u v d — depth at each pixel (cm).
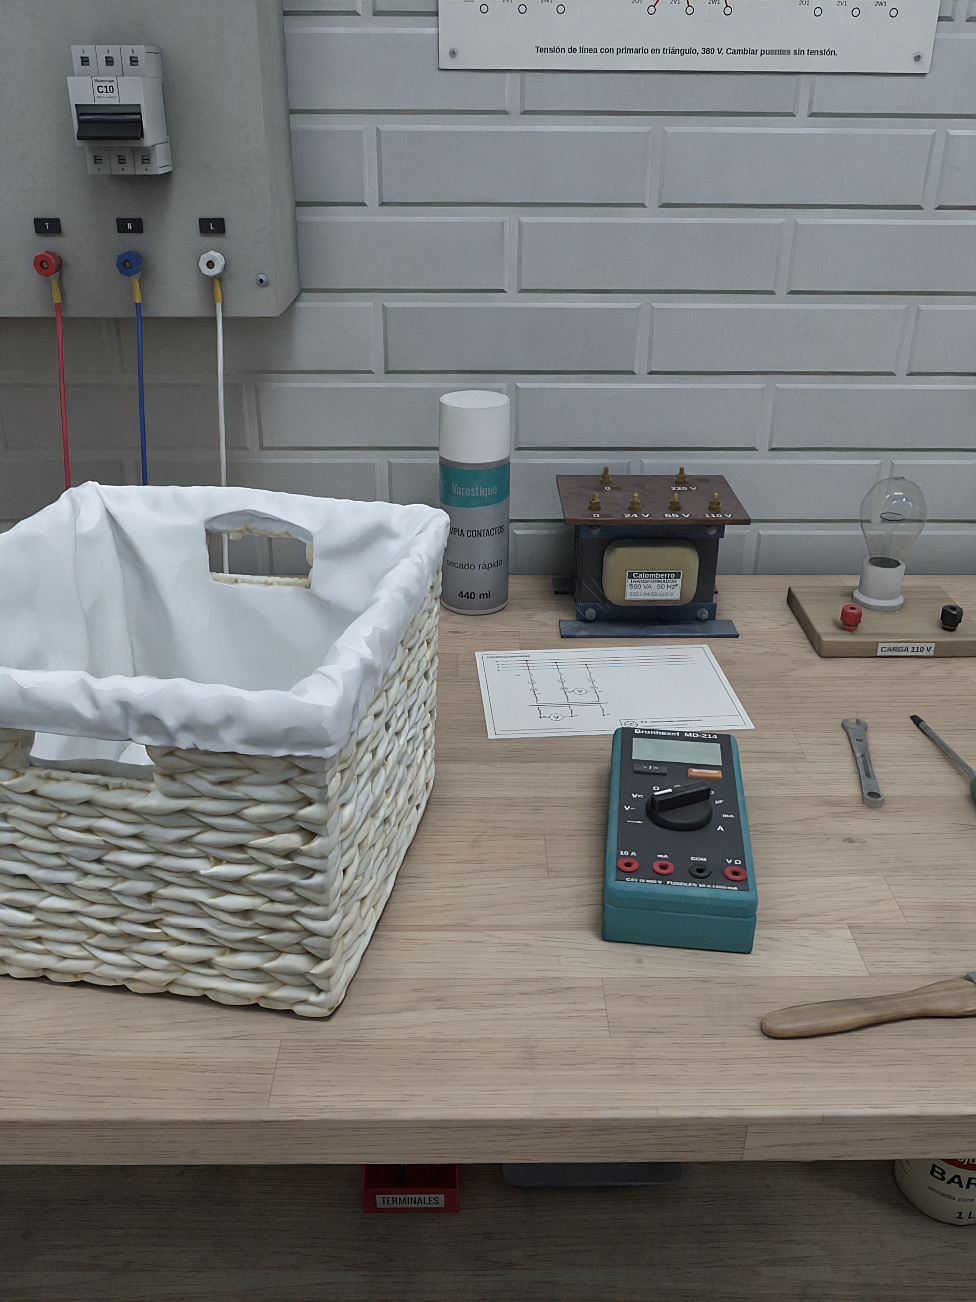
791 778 82.0
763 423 109.5
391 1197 121.0
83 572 74.0
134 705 50.9
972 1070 57.6
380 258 102.2
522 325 105.1
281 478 111.5
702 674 96.2
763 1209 122.8
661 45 94.6
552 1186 124.0
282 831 54.1
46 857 57.9
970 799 79.6
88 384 107.1
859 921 68.0
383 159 98.5
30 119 85.0
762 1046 59.1
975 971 62.7
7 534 67.3
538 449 110.5
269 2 87.1
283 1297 113.6
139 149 82.0
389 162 98.6
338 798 55.5
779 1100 55.9
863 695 93.1
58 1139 55.4
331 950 58.0
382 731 61.2
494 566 105.0
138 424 108.9
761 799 79.5
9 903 60.2
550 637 102.6
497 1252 118.2
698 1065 57.9
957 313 105.0
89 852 57.2
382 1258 117.5
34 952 61.7
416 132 97.6
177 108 84.8
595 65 95.2
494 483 101.3
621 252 102.3
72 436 109.3
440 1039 59.4
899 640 98.5
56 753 69.8
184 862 56.2
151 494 74.6
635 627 103.7
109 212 88.0
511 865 72.7
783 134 98.0
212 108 84.8
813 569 116.5
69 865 58.2
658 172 99.2
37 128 85.3
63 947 61.1
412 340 105.6
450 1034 59.7
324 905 56.1
